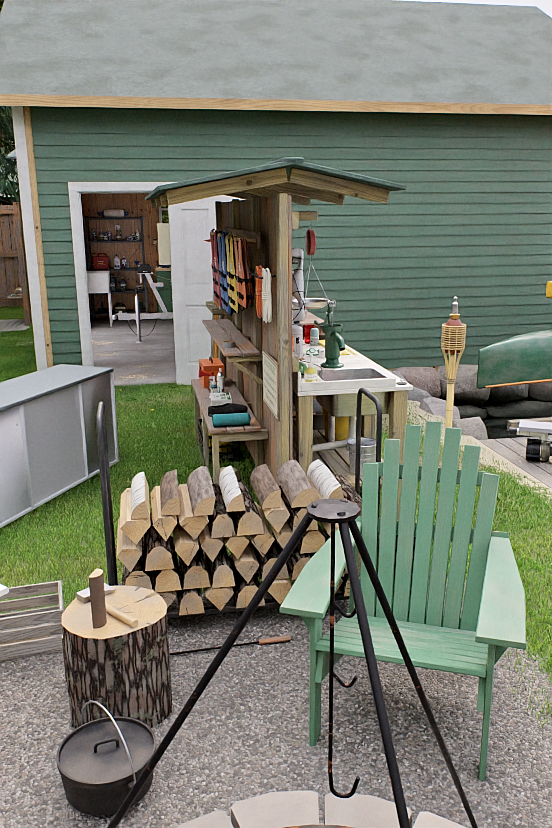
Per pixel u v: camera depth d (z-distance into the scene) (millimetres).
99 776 2299
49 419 4844
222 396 5212
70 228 7610
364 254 8266
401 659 2450
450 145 8131
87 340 7921
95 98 7097
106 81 7372
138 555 3188
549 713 2823
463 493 3030
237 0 9751
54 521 4573
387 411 4330
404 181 8136
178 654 3219
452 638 2763
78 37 8220
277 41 8693
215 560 3358
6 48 7793
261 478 3448
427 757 2602
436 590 3000
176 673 3086
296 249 4999
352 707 2867
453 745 2659
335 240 8167
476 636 2298
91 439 5308
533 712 2830
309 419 4148
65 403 4989
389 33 9277
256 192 5476
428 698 2916
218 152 7695
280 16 9405
